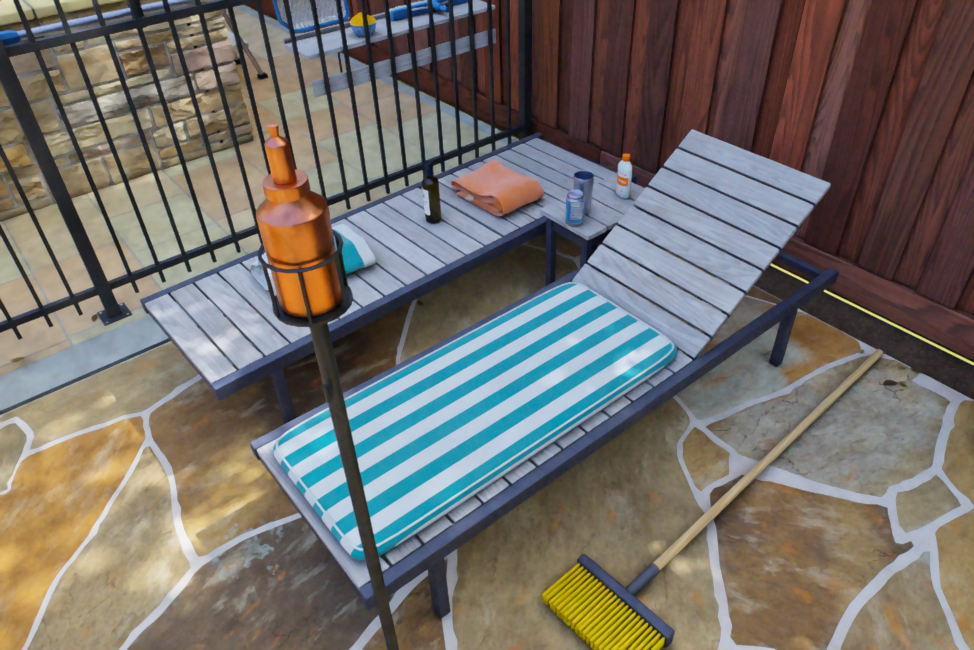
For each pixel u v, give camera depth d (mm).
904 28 2360
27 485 2329
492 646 1872
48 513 2241
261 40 5668
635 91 3379
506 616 1934
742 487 2195
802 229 2989
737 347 2321
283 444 1972
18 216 3661
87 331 2926
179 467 2367
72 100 3567
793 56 2693
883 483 2229
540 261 3212
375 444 1955
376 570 1173
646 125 3394
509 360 2197
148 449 2431
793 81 2734
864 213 2750
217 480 2320
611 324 2316
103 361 2783
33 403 2619
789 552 2056
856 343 2729
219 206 3674
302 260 763
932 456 2305
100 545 2146
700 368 2218
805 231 2982
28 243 3459
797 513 2156
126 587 2037
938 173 2480
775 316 2399
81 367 2760
